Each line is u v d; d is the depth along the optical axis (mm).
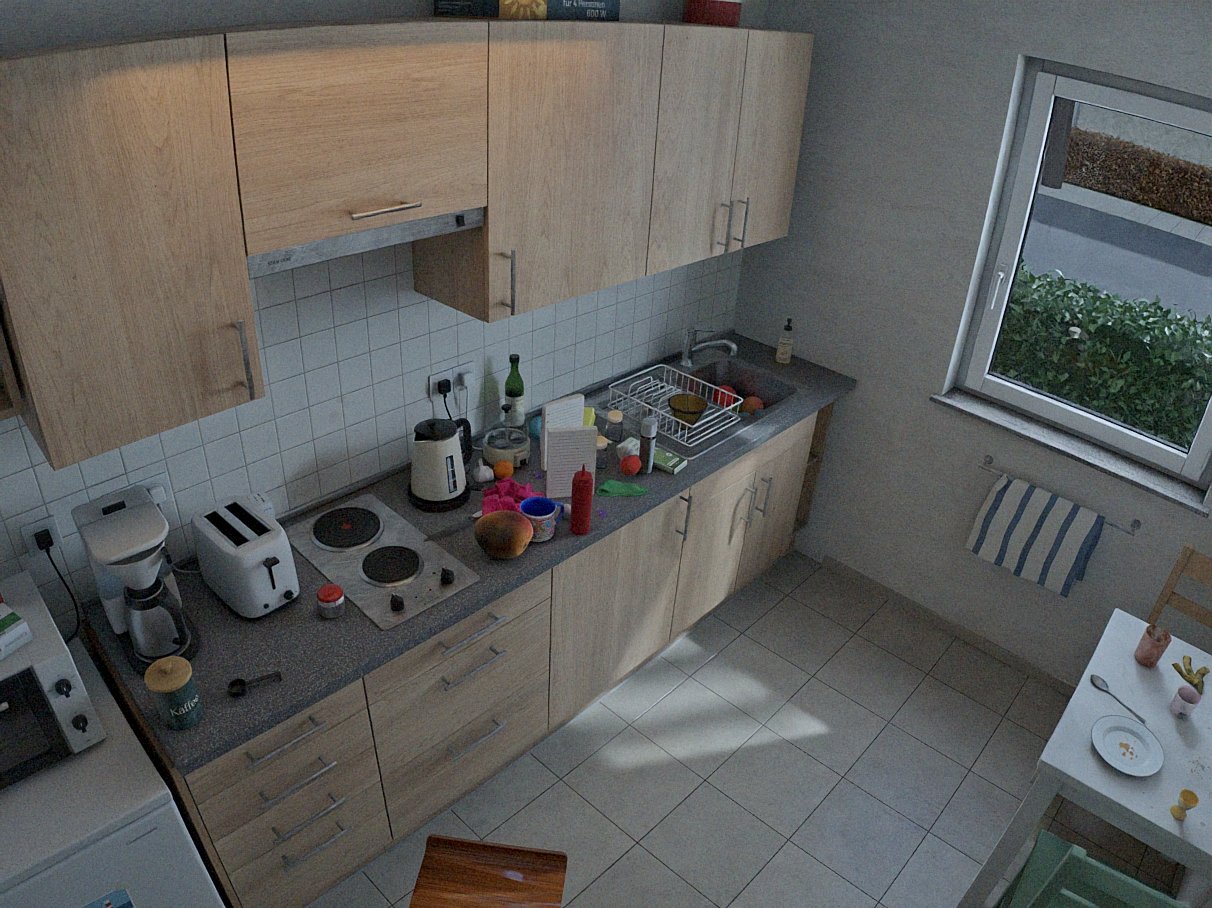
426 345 2328
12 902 1264
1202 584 2420
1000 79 2375
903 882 2247
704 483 2644
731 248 2686
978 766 2629
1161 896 1304
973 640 3149
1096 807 1724
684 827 2418
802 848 2357
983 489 2930
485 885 1792
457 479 2256
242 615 1825
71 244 1241
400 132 1629
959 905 2104
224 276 1477
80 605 1820
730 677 2984
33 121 1115
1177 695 1849
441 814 2402
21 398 1419
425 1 1879
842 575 3526
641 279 2926
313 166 1520
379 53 1517
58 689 1403
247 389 1577
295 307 1970
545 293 2134
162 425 1498
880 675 3011
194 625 1780
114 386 1396
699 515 2706
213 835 1652
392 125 1609
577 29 1848
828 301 3137
